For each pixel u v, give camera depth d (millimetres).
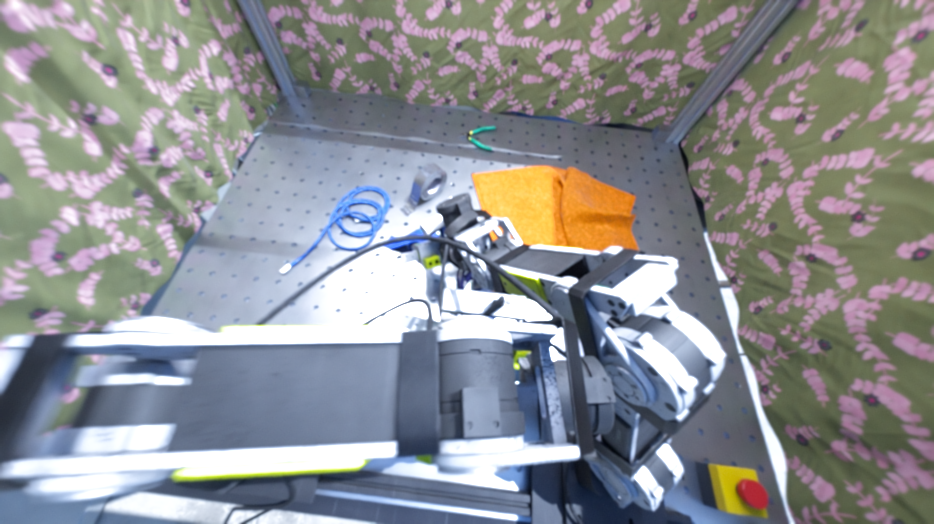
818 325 540
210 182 775
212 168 762
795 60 651
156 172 643
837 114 563
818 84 592
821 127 587
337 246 738
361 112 966
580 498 502
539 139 952
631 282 248
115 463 138
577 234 779
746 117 746
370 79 972
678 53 806
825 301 542
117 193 572
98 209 544
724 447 588
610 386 227
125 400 192
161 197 649
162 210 654
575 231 783
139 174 604
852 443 487
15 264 460
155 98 606
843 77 558
